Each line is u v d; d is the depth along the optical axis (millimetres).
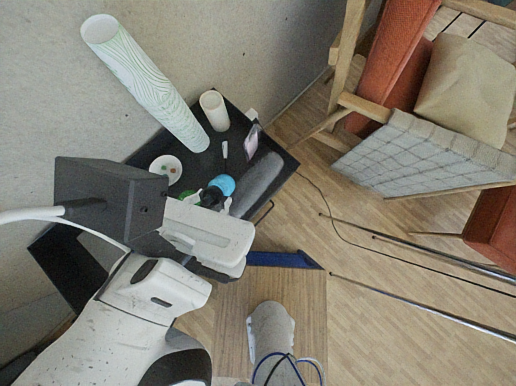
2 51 208
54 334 895
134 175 105
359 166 810
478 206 745
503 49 1246
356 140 1107
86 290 433
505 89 591
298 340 574
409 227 1001
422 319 909
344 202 1029
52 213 79
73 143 338
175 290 136
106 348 127
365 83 496
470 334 895
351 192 1041
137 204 103
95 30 213
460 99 544
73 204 87
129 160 452
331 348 883
